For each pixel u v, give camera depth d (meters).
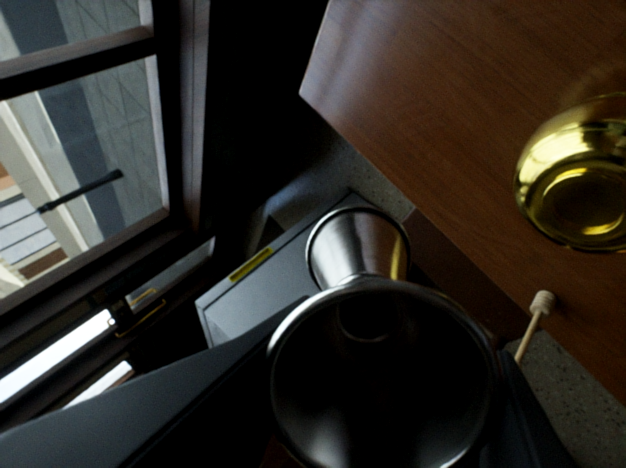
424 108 0.380
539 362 1.473
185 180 1.495
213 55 0.933
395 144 0.431
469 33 0.313
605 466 1.542
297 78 1.466
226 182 1.707
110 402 0.056
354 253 0.122
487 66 0.318
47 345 1.574
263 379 0.073
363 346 0.108
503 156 0.352
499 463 0.067
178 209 1.741
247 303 1.237
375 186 1.555
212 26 0.859
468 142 0.368
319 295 0.068
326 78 0.447
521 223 0.377
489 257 0.429
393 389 0.094
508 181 0.362
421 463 0.078
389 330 0.108
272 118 1.565
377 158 0.462
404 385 0.094
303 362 0.088
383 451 0.082
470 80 0.334
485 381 0.071
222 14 0.934
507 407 0.068
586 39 0.264
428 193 0.438
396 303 0.106
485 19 0.299
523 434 0.060
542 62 0.289
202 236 1.826
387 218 0.157
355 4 0.369
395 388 0.094
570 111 0.240
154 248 1.683
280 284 1.300
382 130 0.433
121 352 2.484
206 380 0.063
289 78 1.420
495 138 0.347
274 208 2.258
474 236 0.427
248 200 2.108
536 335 1.407
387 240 0.135
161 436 0.052
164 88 1.095
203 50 0.919
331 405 0.089
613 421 1.383
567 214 0.246
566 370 1.401
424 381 0.090
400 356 0.100
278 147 1.851
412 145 0.415
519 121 0.325
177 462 0.056
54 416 0.053
